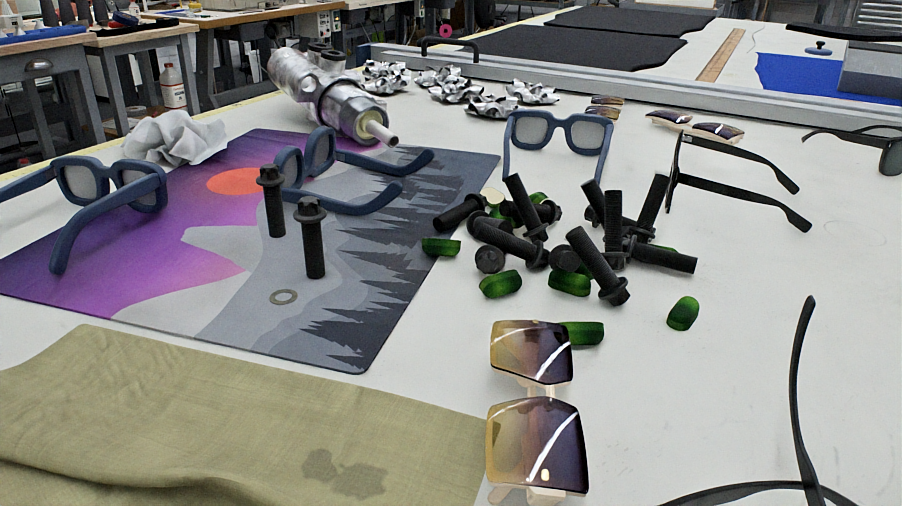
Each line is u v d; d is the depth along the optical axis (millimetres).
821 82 1257
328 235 567
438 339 431
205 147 756
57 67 2115
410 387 385
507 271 483
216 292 475
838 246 575
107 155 762
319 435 345
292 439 342
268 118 922
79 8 2523
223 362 401
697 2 3226
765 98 970
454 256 542
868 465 332
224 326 434
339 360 403
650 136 879
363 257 531
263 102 1006
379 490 312
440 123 914
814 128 931
